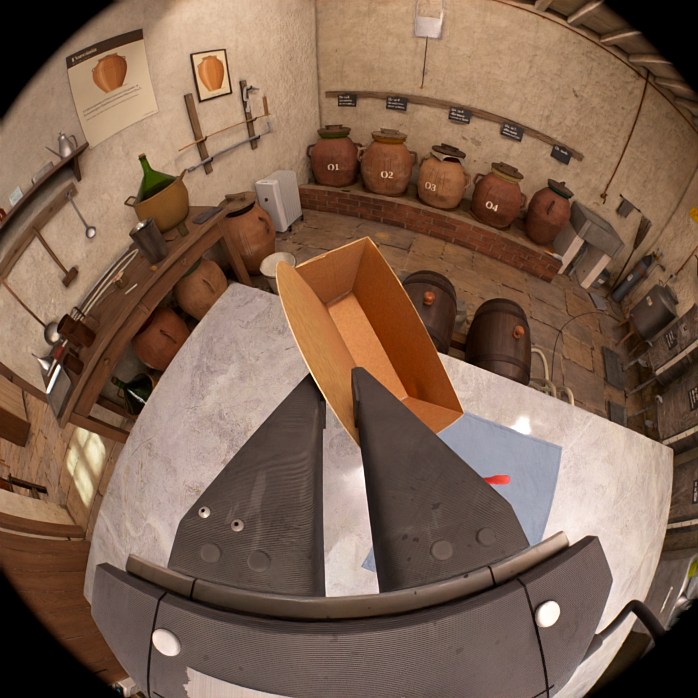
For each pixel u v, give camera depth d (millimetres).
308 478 53
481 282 1982
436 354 156
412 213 2168
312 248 2168
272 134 1661
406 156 1930
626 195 1197
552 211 1595
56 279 575
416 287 1080
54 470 868
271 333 605
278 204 1929
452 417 156
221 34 510
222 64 746
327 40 1160
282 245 2204
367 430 70
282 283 102
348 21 912
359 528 384
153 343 1096
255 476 51
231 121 1203
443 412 167
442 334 980
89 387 626
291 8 622
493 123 1521
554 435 462
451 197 2006
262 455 58
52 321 605
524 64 801
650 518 249
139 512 343
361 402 83
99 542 254
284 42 953
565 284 2073
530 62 746
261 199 1912
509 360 882
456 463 56
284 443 62
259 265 1827
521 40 572
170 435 456
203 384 528
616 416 1290
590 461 412
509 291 1946
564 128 1144
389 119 1915
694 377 535
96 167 533
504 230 2058
